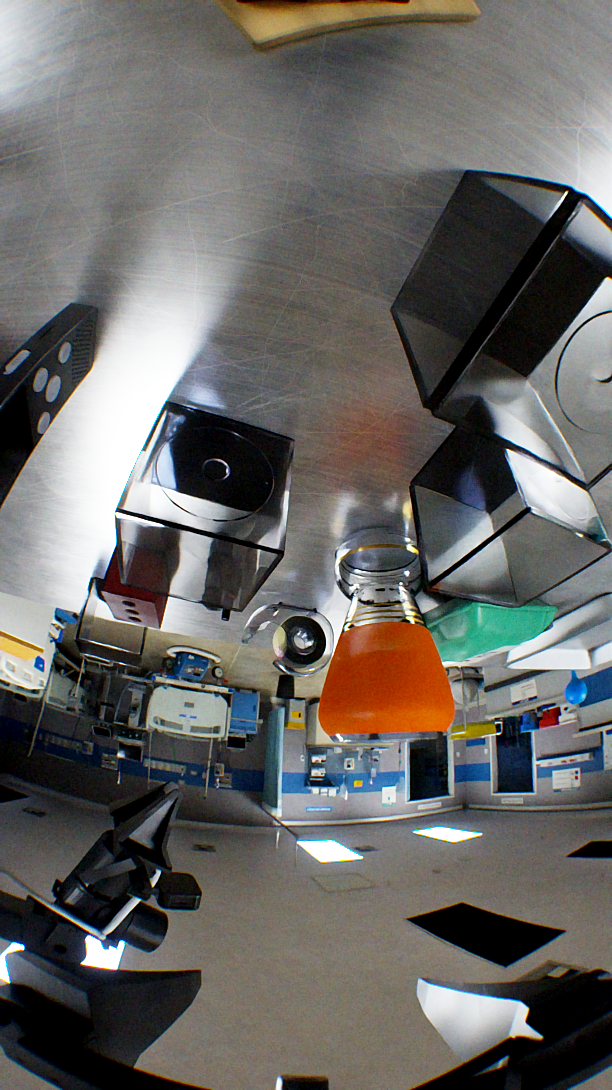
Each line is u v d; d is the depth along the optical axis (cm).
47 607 143.1
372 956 131.6
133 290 12.1
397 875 299.0
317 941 156.6
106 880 20.9
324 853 402.5
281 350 15.3
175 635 347.9
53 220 8.1
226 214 9.6
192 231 10.1
